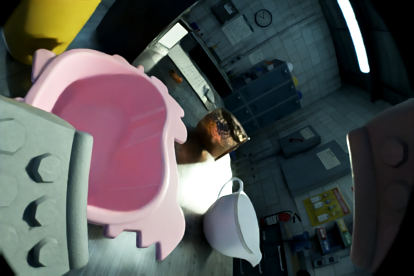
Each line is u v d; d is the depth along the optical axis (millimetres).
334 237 949
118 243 98
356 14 828
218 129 258
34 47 67
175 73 333
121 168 117
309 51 1852
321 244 903
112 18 157
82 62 83
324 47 1732
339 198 1152
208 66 2342
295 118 2490
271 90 2031
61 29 71
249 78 1987
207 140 273
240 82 2295
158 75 284
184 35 322
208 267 162
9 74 64
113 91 129
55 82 63
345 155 1270
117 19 154
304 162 1648
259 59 2136
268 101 2147
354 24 885
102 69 103
